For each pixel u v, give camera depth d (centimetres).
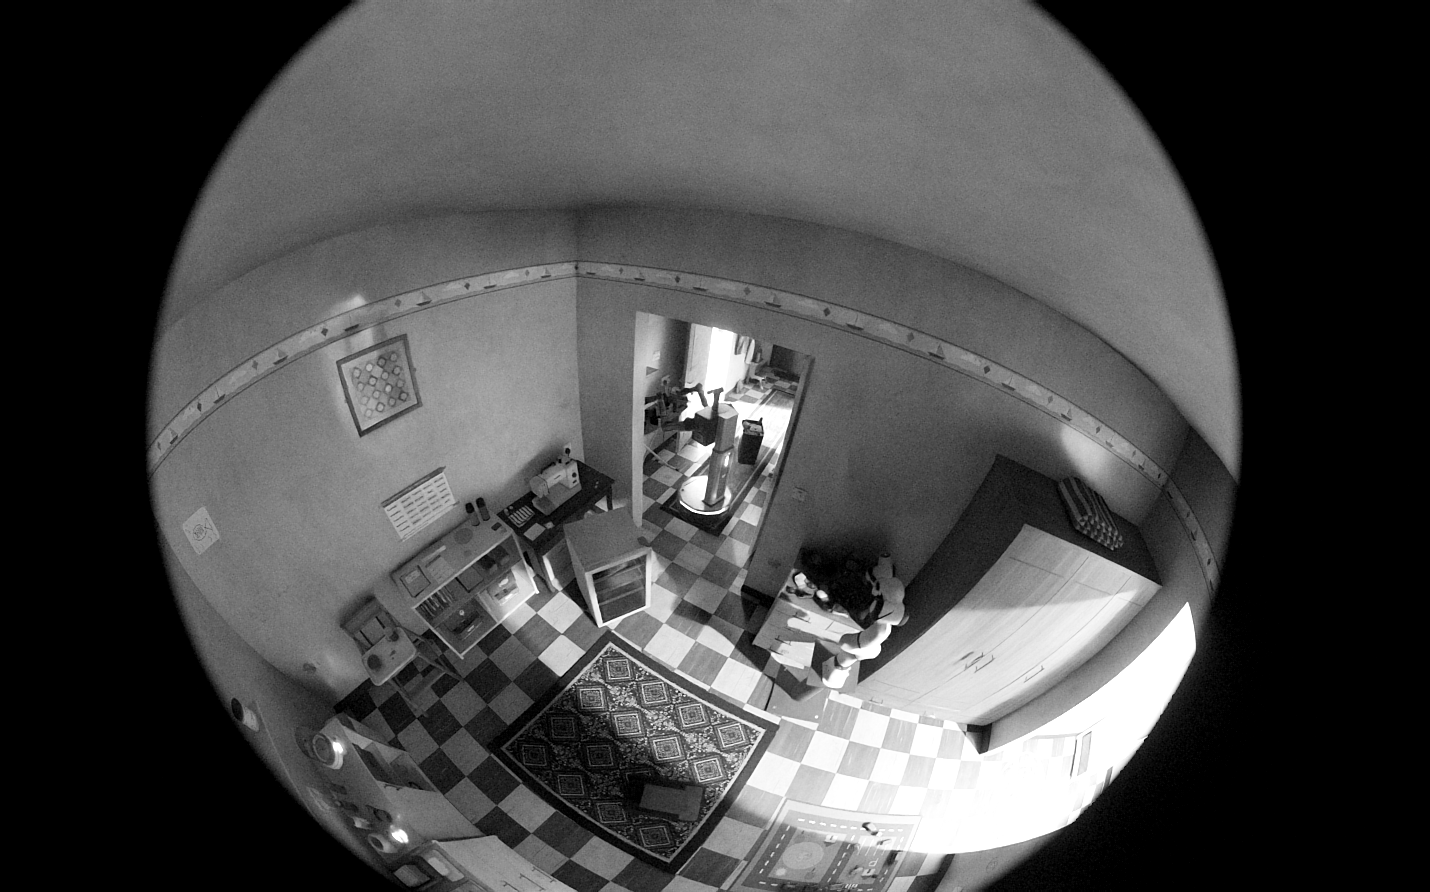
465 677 173.7
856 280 146.8
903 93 14.6
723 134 38.4
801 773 143.1
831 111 23.3
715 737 171.3
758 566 264.4
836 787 128.3
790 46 13.0
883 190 49.5
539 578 271.3
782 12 8.8
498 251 169.0
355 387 117.0
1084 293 39.7
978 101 10.1
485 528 209.7
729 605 273.9
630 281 212.4
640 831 101.2
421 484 171.9
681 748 162.4
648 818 111.4
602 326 240.7
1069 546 77.8
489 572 206.7
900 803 101.2
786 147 39.9
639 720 178.4
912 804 96.5
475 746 128.3
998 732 114.4
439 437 177.5
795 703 194.2
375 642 129.2
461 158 40.0
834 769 142.3
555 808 105.2
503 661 196.2
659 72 19.7
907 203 52.6
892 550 195.7
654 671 214.7
